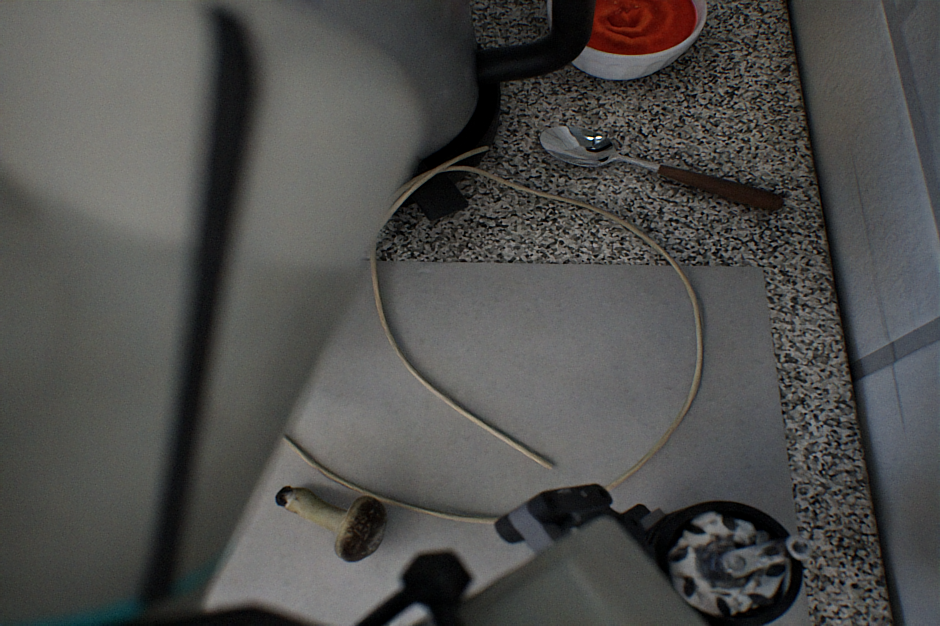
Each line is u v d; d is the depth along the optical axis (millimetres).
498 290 487
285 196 95
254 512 435
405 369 467
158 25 78
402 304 484
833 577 422
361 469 444
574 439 450
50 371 84
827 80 526
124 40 77
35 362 82
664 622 175
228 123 83
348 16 368
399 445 449
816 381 465
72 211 81
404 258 498
